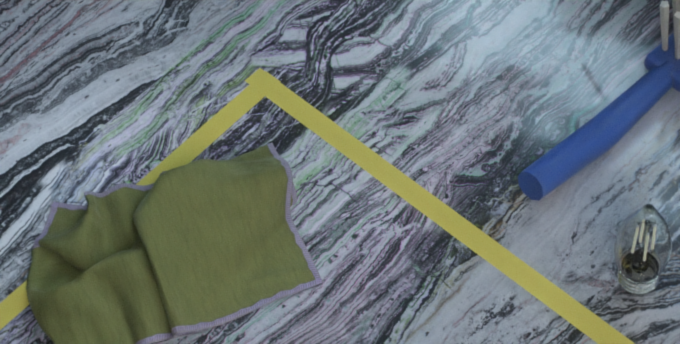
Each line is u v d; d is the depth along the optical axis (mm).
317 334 1149
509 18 1281
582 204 1191
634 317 1141
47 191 1222
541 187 1163
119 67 1278
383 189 1207
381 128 1234
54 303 1147
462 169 1212
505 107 1238
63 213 1210
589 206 1189
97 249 1184
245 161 1212
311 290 1167
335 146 1228
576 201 1192
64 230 1199
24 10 1312
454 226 1187
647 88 1212
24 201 1219
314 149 1228
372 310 1156
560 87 1244
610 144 1198
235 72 1269
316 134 1235
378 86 1254
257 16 1296
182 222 1172
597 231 1178
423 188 1205
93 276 1163
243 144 1234
